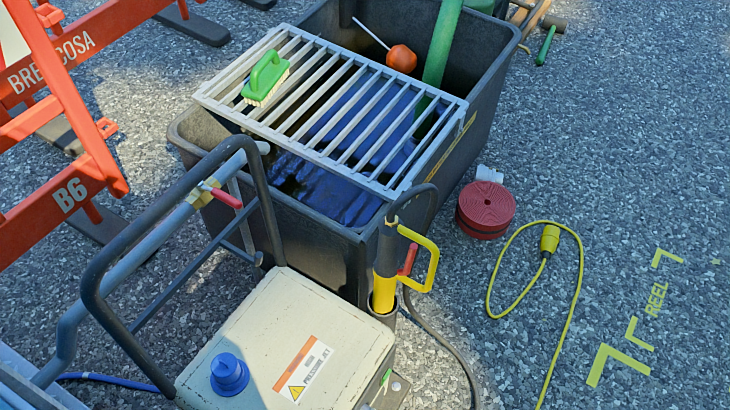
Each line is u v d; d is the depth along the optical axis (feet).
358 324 3.715
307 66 4.897
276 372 3.501
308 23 5.491
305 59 5.749
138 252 3.407
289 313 3.745
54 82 4.387
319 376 3.496
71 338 3.189
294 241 4.527
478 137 5.961
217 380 3.311
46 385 3.191
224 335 3.639
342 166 4.196
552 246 5.542
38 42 4.122
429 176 4.797
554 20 7.772
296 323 3.704
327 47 5.045
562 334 5.109
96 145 5.029
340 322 3.719
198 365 3.516
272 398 3.404
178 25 7.521
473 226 5.615
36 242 4.973
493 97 5.676
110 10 6.469
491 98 5.610
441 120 4.518
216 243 3.182
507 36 5.504
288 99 4.600
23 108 6.446
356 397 3.482
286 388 3.442
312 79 4.777
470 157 6.089
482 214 5.602
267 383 3.458
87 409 3.273
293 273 3.956
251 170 3.169
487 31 5.600
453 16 5.004
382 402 4.393
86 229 5.488
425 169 4.574
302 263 4.756
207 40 7.390
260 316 3.725
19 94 5.975
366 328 3.700
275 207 4.277
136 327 2.867
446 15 4.999
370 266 4.455
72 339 3.198
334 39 6.088
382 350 3.644
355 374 3.518
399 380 4.659
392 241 3.260
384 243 3.294
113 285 3.300
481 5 6.915
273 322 3.702
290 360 3.551
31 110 4.385
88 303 2.449
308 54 5.756
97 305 2.486
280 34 5.113
